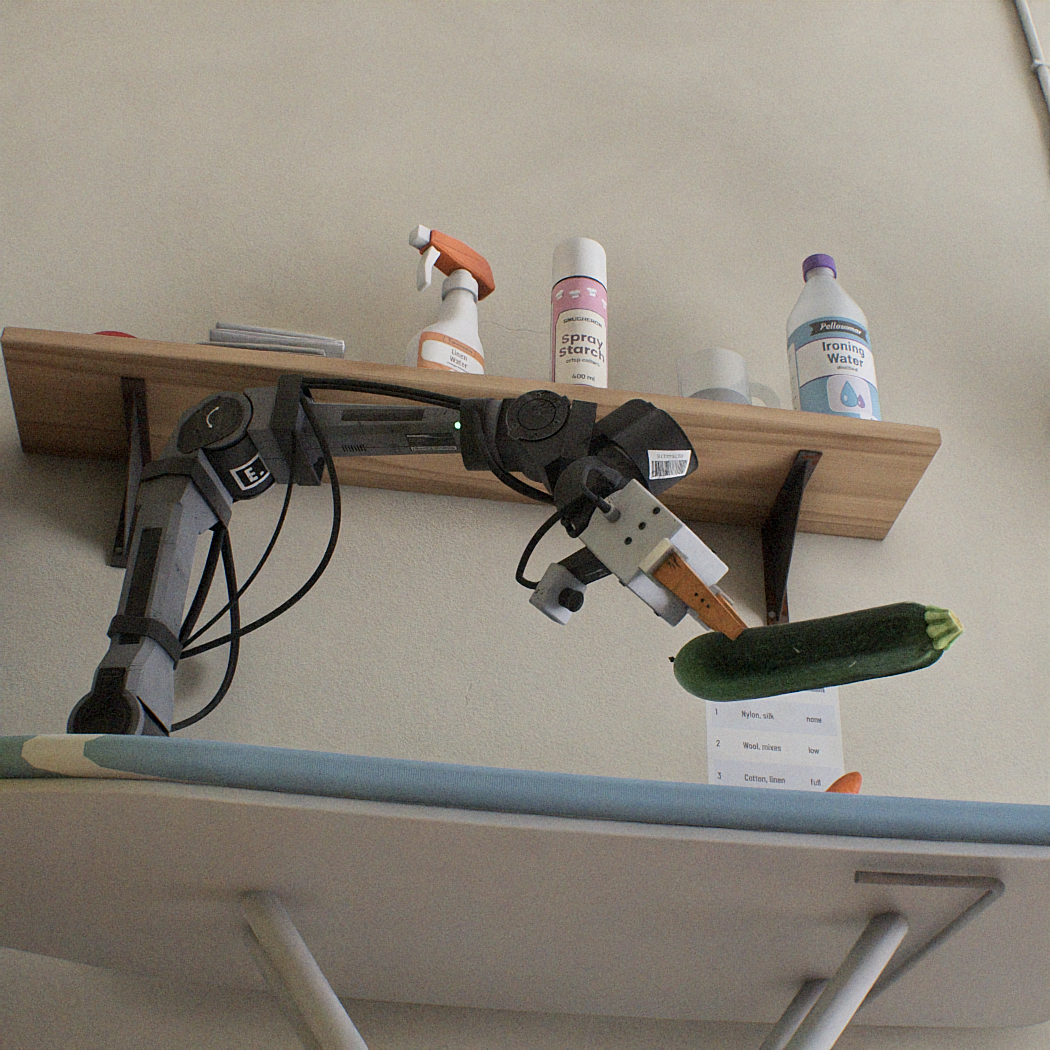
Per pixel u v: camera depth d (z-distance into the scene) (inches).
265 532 56.63
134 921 40.94
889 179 72.50
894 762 55.12
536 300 64.76
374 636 54.93
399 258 64.98
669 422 47.25
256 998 47.16
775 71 75.75
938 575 60.00
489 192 67.91
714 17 77.50
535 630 56.03
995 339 67.66
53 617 53.41
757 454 55.86
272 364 52.49
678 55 75.27
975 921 39.36
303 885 37.85
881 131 74.44
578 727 54.12
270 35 71.85
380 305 63.39
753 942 40.76
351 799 34.04
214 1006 46.80
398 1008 47.68
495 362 62.60
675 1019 48.74
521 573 47.80
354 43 72.31
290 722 52.61
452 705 53.89
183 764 33.53
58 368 52.63
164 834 35.38
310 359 52.84
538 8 75.76
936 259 69.92
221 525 52.36
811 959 42.02
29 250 62.44
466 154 69.06
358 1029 47.11
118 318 61.11
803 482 56.09
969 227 71.53
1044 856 35.63
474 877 36.95
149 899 39.32
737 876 36.55
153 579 48.23
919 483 62.41
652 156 70.78
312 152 67.78
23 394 53.89
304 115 69.05
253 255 63.94
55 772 33.71
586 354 57.68
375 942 41.46
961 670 57.71
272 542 49.04
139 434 55.57
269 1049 46.32
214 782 33.69
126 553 55.14
